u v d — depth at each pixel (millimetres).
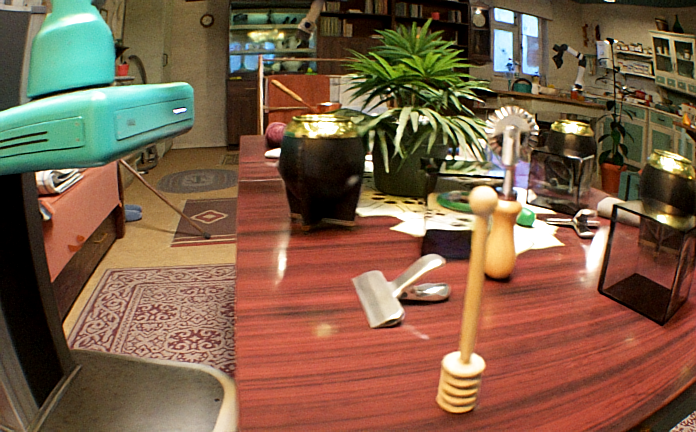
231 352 1291
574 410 204
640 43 4490
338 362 257
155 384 745
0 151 390
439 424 205
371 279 351
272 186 671
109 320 1408
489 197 184
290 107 3322
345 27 4915
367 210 554
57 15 389
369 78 586
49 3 382
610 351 253
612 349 255
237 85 4682
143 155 4236
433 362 257
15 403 499
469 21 5113
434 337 284
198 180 3493
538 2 5460
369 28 5211
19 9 454
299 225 497
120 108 420
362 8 5115
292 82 3307
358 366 254
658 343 251
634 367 231
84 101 382
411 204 584
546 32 5731
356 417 212
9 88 498
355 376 245
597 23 5358
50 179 1253
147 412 668
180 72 4942
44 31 386
